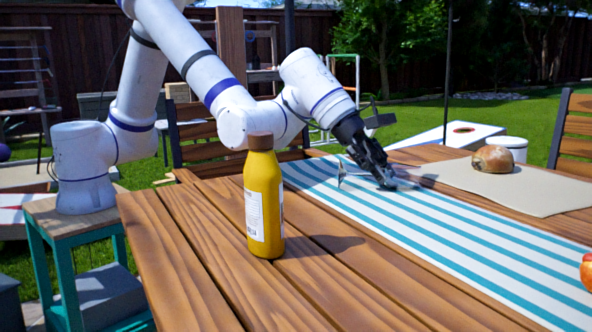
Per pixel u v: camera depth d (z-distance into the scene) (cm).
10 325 144.0
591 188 91.2
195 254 70.6
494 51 937.5
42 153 480.4
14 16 594.8
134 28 129.0
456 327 47.6
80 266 219.6
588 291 53.4
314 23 814.1
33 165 415.7
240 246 69.4
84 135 135.5
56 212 140.7
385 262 62.8
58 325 148.8
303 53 99.1
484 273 58.5
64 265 125.2
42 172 388.6
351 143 95.0
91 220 132.9
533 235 69.8
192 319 50.5
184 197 94.3
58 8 615.9
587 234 69.8
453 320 48.9
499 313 50.7
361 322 49.1
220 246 69.7
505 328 47.1
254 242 64.9
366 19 755.8
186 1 127.8
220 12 224.6
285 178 105.7
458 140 390.9
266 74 624.9
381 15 792.7
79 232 126.7
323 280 58.4
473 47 863.8
